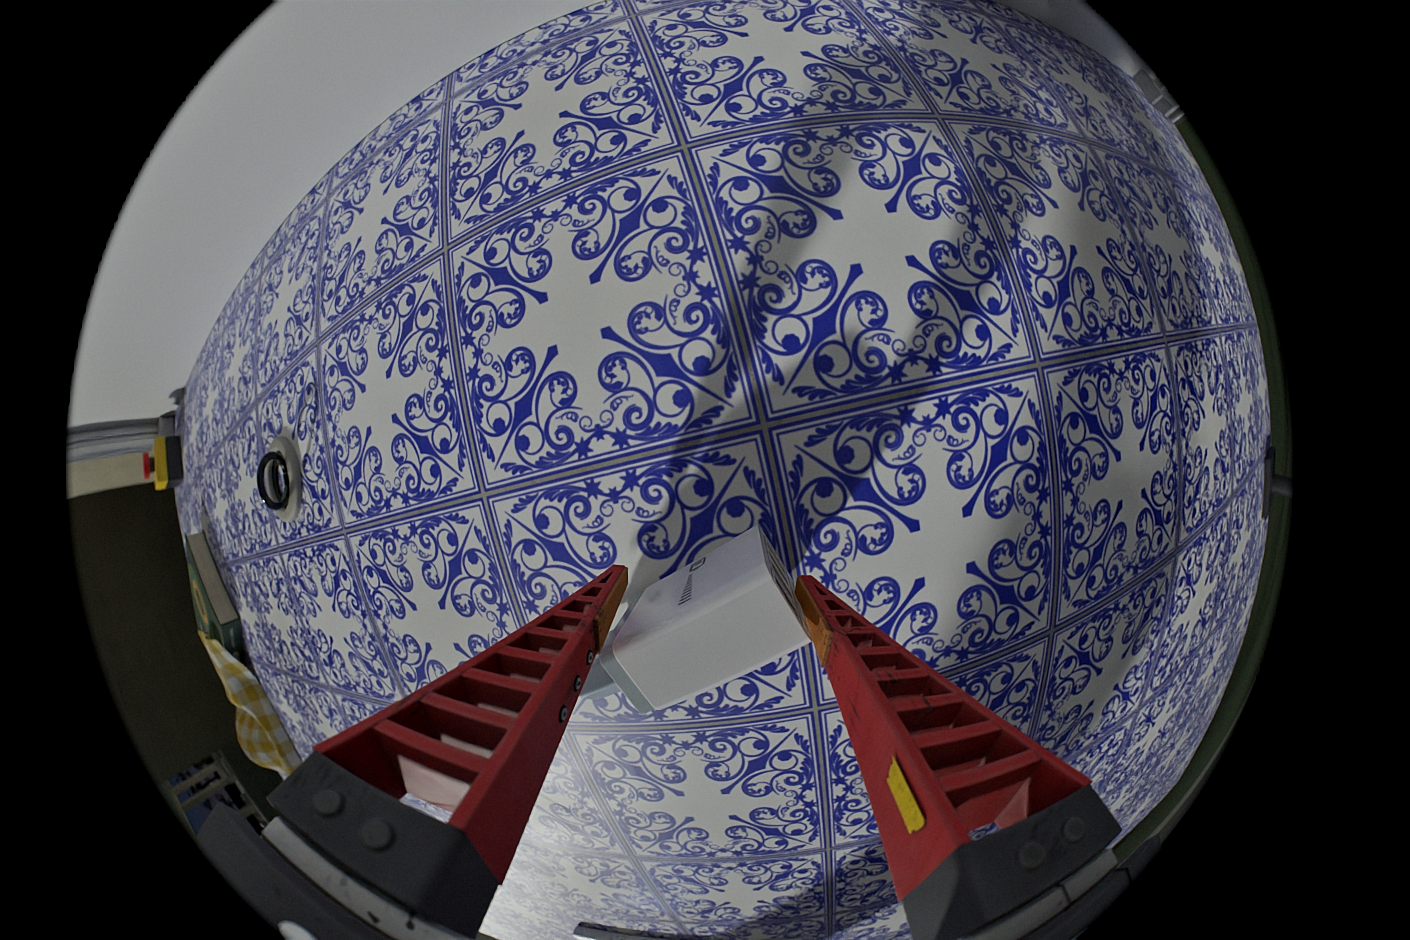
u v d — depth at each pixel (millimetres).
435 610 158
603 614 87
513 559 147
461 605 155
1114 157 75
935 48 92
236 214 123
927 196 107
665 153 122
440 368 146
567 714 63
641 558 138
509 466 143
